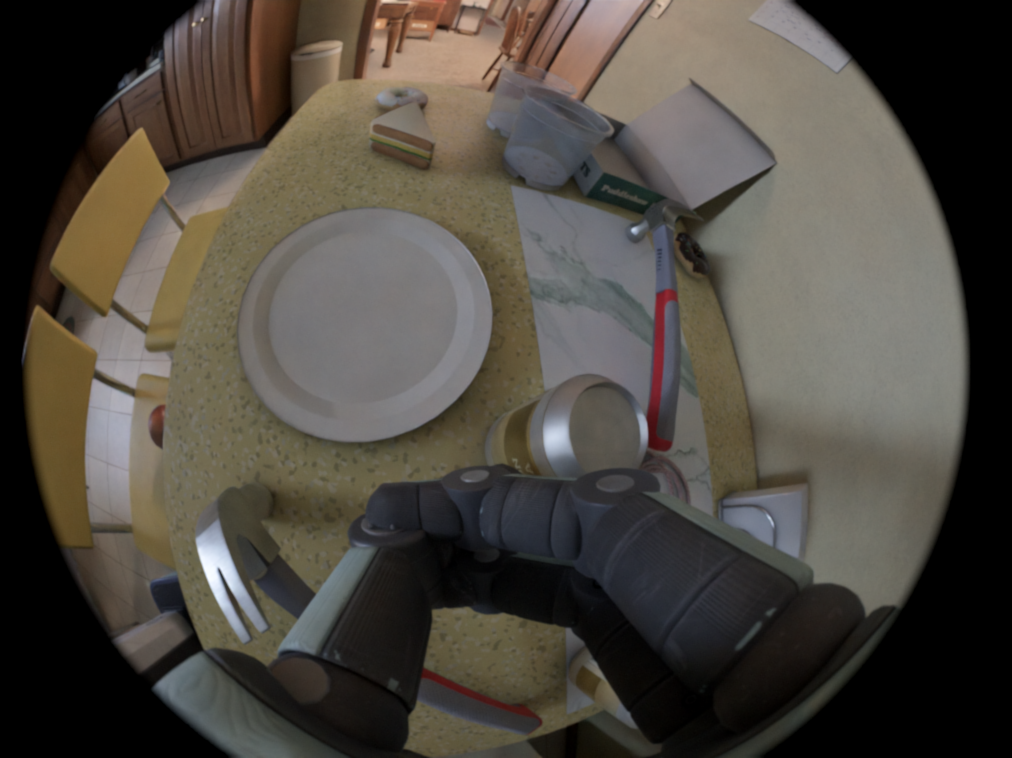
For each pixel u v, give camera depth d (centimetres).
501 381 26.6
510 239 32.4
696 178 41.1
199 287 19.3
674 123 42.0
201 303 19.1
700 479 30.7
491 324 26.5
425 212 30.1
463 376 24.4
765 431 36.7
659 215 33.0
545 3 77.3
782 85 16.8
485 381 26.1
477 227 31.5
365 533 7.4
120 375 53.2
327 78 94.3
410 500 8.1
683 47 33.2
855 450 19.1
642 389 31.5
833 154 15.1
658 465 28.6
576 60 112.6
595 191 39.2
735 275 42.5
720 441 34.1
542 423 14.3
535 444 14.6
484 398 25.6
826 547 19.2
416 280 26.5
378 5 68.0
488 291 27.6
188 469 14.9
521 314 29.5
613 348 31.9
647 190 38.9
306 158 27.8
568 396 14.3
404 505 7.9
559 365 28.9
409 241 27.6
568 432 13.3
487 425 24.9
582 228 37.3
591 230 37.8
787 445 32.1
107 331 51.3
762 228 34.9
